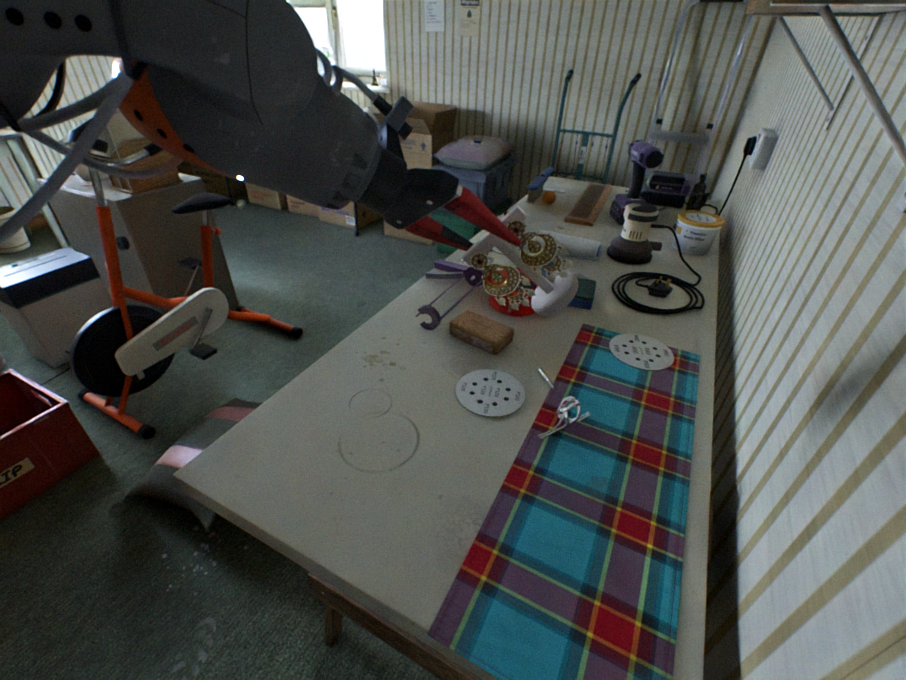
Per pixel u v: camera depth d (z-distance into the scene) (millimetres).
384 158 418
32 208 278
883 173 485
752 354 766
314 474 629
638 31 2487
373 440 683
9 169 3150
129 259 1997
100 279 2091
